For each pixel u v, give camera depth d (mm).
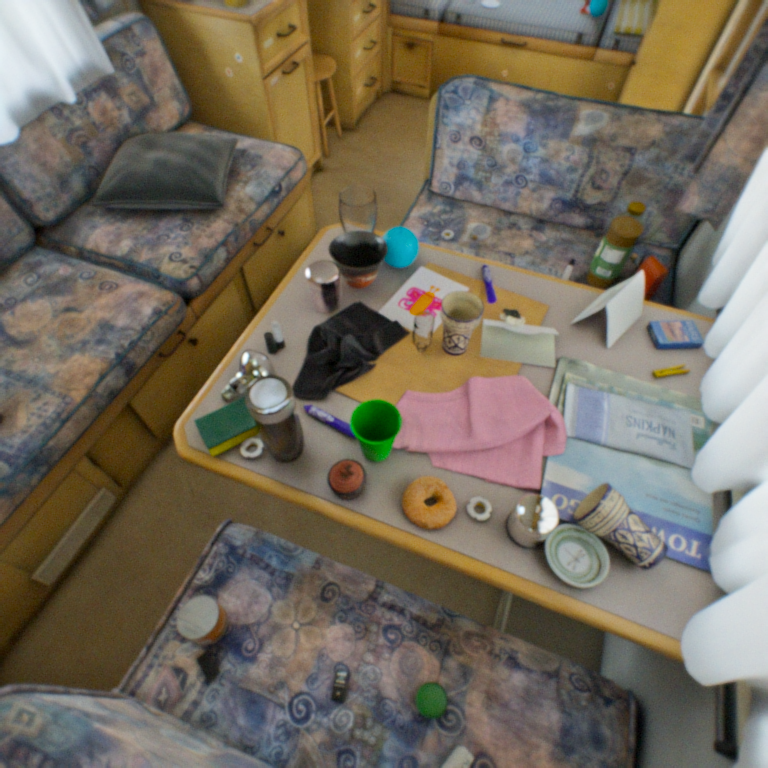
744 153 1013
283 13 1892
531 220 1655
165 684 879
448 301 925
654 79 2255
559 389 935
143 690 873
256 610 956
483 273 1101
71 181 1543
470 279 1108
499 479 828
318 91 2407
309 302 1067
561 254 1554
